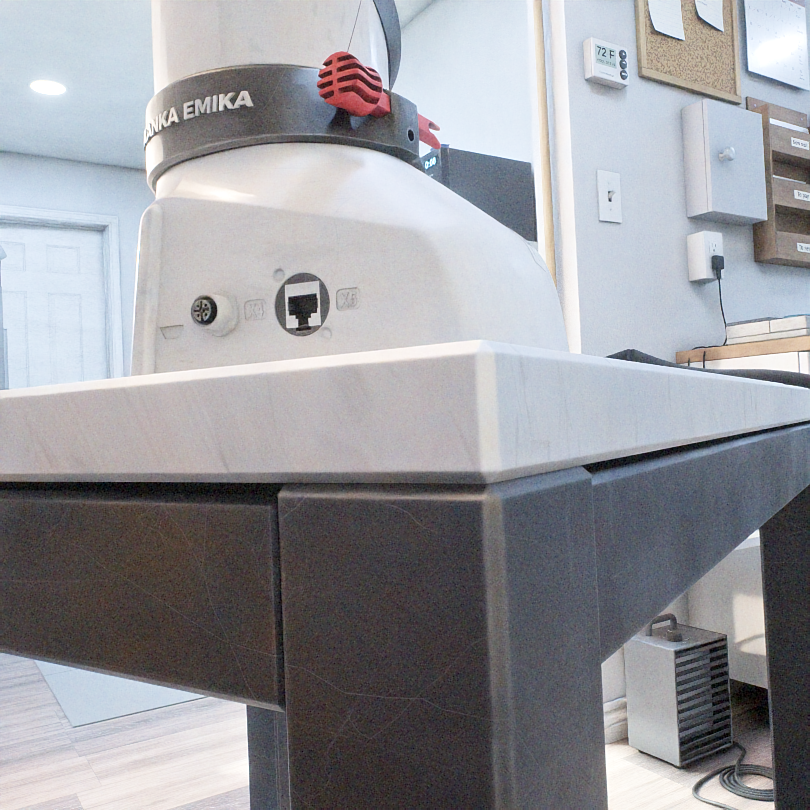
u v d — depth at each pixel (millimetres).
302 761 99
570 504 103
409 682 91
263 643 105
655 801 1429
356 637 95
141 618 118
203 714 1971
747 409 223
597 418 114
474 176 2575
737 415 209
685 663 1558
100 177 4988
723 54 2019
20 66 3641
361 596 94
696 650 1577
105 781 1613
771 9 2127
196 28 328
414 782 90
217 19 324
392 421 92
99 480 123
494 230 296
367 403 94
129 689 2175
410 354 91
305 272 292
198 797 1524
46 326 4877
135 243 5087
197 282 311
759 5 2097
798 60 2186
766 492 255
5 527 138
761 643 1705
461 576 87
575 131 1733
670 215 1892
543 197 1756
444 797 88
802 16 2207
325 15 331
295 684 100
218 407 107
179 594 114
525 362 93
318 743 98
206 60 326
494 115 2926
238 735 1825
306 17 327
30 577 134
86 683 2245
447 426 88
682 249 1910
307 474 99
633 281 1812
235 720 1921
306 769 99
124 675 121
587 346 1723
